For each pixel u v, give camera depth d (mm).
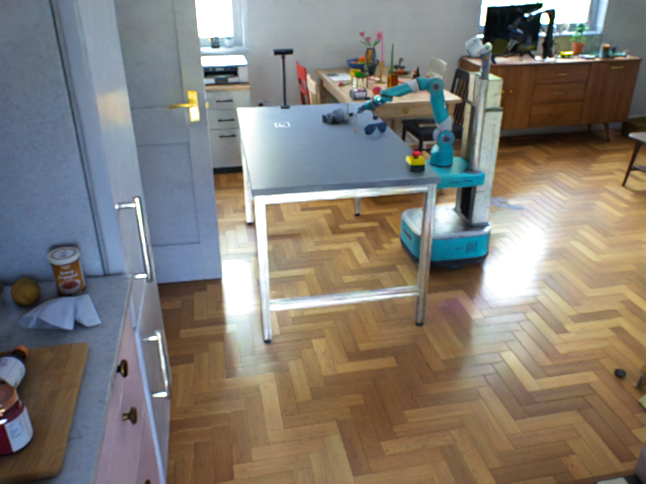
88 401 1127
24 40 1303
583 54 5527
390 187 2532
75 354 1228
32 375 1167
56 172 1443
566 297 3135
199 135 2947
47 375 1167
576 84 5321
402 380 2533
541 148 5524
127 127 1866
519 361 2646
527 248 3658
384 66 5311
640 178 4777
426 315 2986
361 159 2755
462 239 3299
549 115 5393
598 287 3227
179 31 2718
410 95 4221
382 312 3013
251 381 2532
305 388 2490
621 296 3141
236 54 5040
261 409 2376
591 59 5296
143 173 3000
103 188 1484
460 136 4474
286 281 3304
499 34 5106
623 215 4107
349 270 3416
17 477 946
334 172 2593
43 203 1470
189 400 2426
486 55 2890
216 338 2817
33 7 1278
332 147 2928
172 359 2673
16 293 1414
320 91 5237
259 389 2485
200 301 3118
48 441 1008
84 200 1488
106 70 1569
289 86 5252
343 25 5113
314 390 2478
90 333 1329
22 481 951
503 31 5118
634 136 4401
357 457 2147
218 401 2421
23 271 1538
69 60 1340
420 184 2540
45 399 1104
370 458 2143
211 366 2626
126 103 1894
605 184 4658
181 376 2565
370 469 2097
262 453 2166
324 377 2554
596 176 4826
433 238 3266
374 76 4715
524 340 2789
